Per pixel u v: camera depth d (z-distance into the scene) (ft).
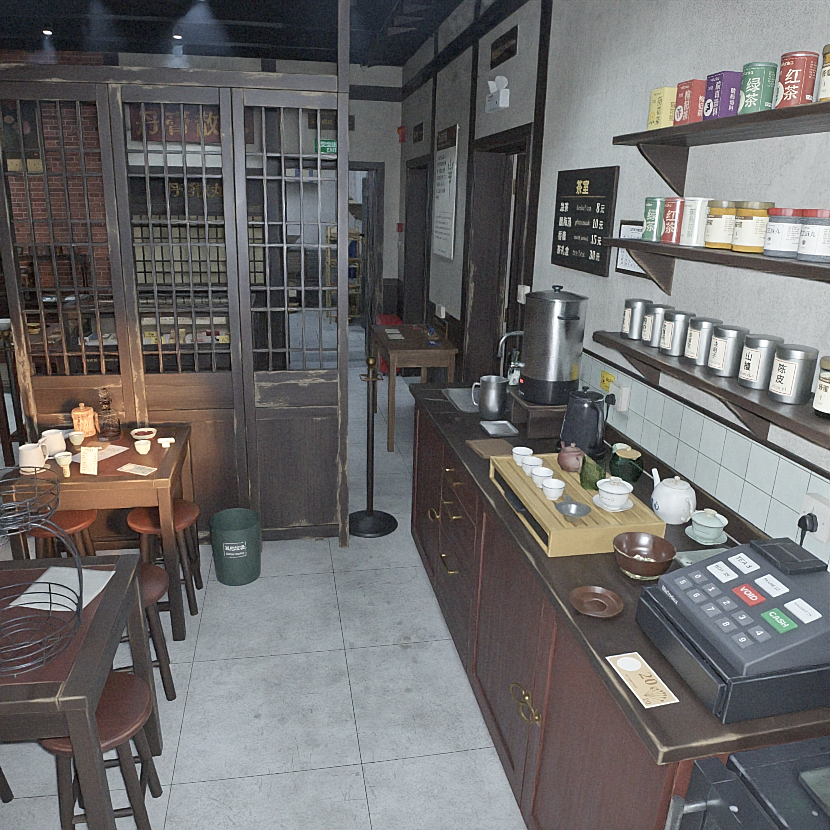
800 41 4.883
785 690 3.670
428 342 15.769
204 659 8.514
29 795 6.373
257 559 10.281
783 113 4.206
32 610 5.435
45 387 9.735
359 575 10.603
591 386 8.618
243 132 9.199
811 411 4.432
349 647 8.863
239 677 8.215
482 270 14.213
